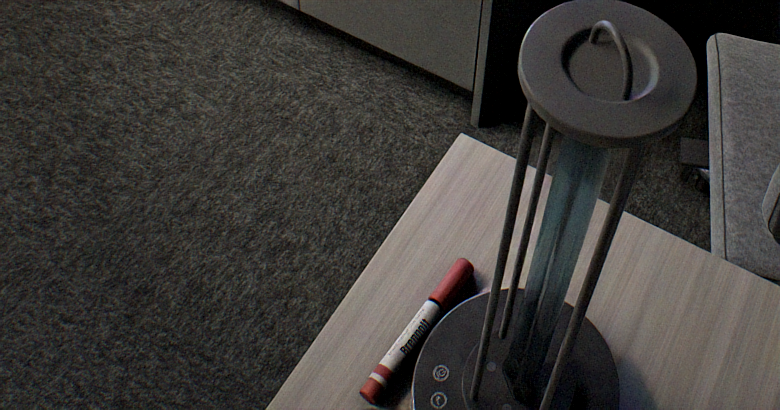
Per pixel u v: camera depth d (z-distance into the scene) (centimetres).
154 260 153.6
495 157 88.8
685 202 177.1
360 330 75.4
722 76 138.1
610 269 82.5
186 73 180.2
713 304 81.7
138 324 146.1
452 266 79.0
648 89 43.1
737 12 190.7
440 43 169.4
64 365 140.3
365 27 176.2
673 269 83.5
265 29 190.6
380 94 183.7
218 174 166.3
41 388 137.6
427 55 173.5
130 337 144.6
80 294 148.0
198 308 149.3
